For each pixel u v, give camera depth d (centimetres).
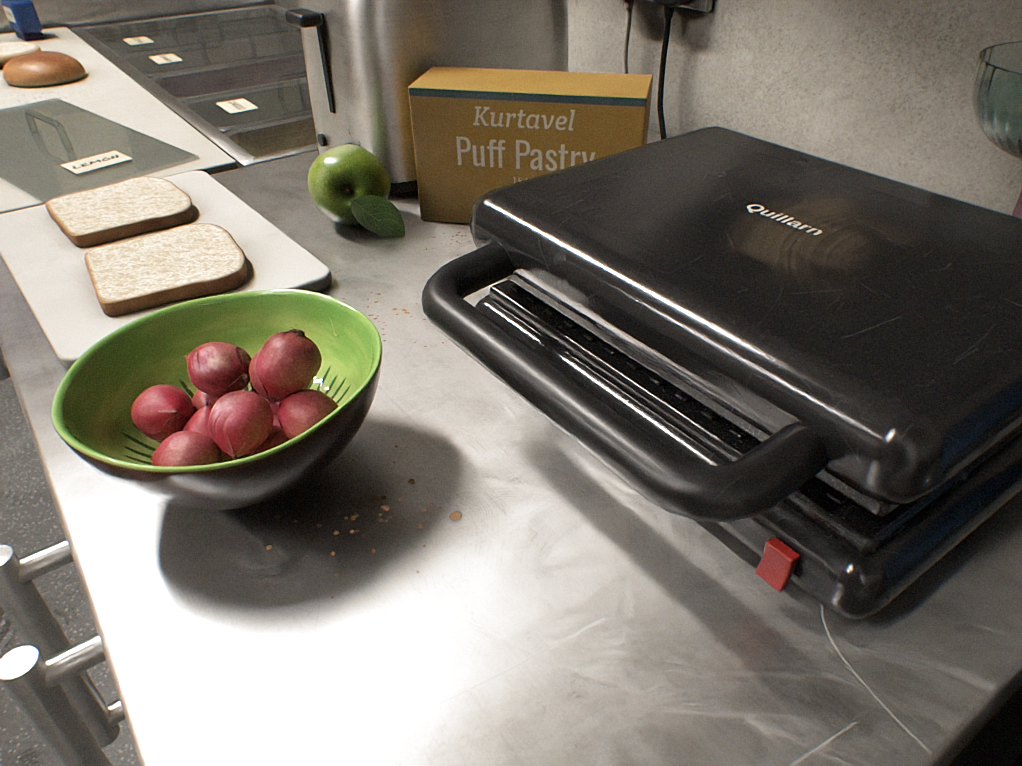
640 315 35.6
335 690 31.7
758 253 37.5
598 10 90.8
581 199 43.4
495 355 35.6
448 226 69.1
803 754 29.3
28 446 183.0
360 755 29.5
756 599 35.1
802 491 33.1
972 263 36.2
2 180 79.4
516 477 42.0
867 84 67.8
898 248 37.7
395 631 34.0
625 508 39.9
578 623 34.2
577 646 33.2
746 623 34.1
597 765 29.0
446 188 67.6
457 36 69.6
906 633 33.6
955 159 64.1
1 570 49.3
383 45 66.4
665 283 35.4
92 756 49.0
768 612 34.5
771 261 36.8
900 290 34.3
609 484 41.4
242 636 33.9
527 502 40.4
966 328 31.6
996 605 34.8
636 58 88.6
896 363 29.7
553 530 38.7
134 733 30.5
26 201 74.9
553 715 30.7
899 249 37.6
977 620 34.1
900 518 31.8
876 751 29.4
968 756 36.9
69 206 67.8
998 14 58.0
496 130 63.5
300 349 37.5
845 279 35.2
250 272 59.7
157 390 39.8
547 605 35.0
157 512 40.3
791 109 74.7
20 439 185.2
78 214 66.4
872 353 30.2
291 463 35.0
